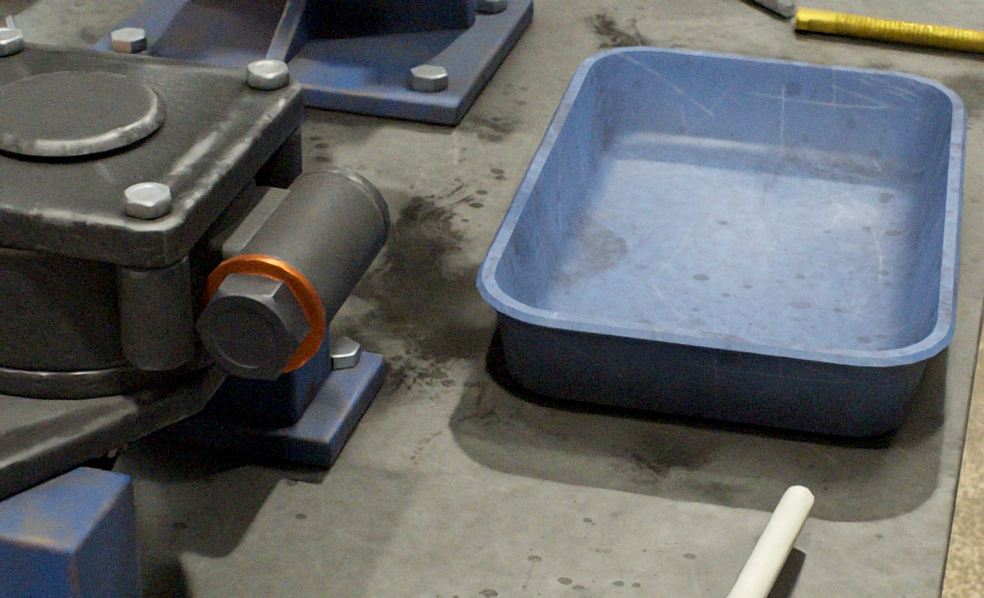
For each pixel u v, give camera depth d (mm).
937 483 748
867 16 1113
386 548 709
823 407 761
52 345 610
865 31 1109
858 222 921
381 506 730
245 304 593
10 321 607
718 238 905
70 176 603
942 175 879
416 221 920
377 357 795
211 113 643
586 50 1094
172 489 737
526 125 1010
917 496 741
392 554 706
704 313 847
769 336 832
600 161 960
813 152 975
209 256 618
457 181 955
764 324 840
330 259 619
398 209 930
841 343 828
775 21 1135
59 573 581
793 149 977
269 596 684
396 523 721
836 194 944
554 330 760
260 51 1054
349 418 763
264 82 657
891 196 944
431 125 1008
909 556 710
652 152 979
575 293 860
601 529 721
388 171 963
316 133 998
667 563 704
